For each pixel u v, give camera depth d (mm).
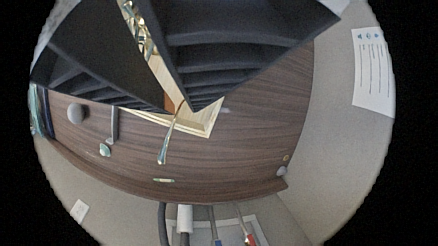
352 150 123
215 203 264
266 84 277
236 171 317
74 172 191
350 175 98
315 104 290
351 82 154
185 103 133
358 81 129
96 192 192
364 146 87
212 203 263
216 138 285
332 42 203
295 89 293
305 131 318
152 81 66
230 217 263
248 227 211
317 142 256
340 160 152
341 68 186
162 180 284
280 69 275
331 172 166
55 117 187
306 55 280
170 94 128
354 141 125
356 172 83
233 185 330
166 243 115
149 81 61
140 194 232
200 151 287
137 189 246
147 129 259
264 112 290
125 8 86
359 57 115
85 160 238
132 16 87
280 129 309
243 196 289
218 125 279
